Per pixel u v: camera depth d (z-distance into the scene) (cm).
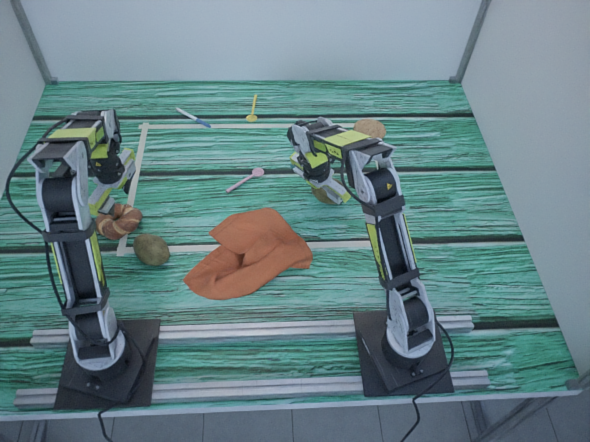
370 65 164.7
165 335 107.5
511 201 137.4
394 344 98.9
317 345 110.7
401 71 167.3
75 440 163.4
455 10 150.6
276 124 154.0
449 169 145.3
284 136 151.0
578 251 108.4
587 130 104.6
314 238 128.4
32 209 130.4
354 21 151.7
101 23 147.5
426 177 143.0
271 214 129.6
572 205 110.2
